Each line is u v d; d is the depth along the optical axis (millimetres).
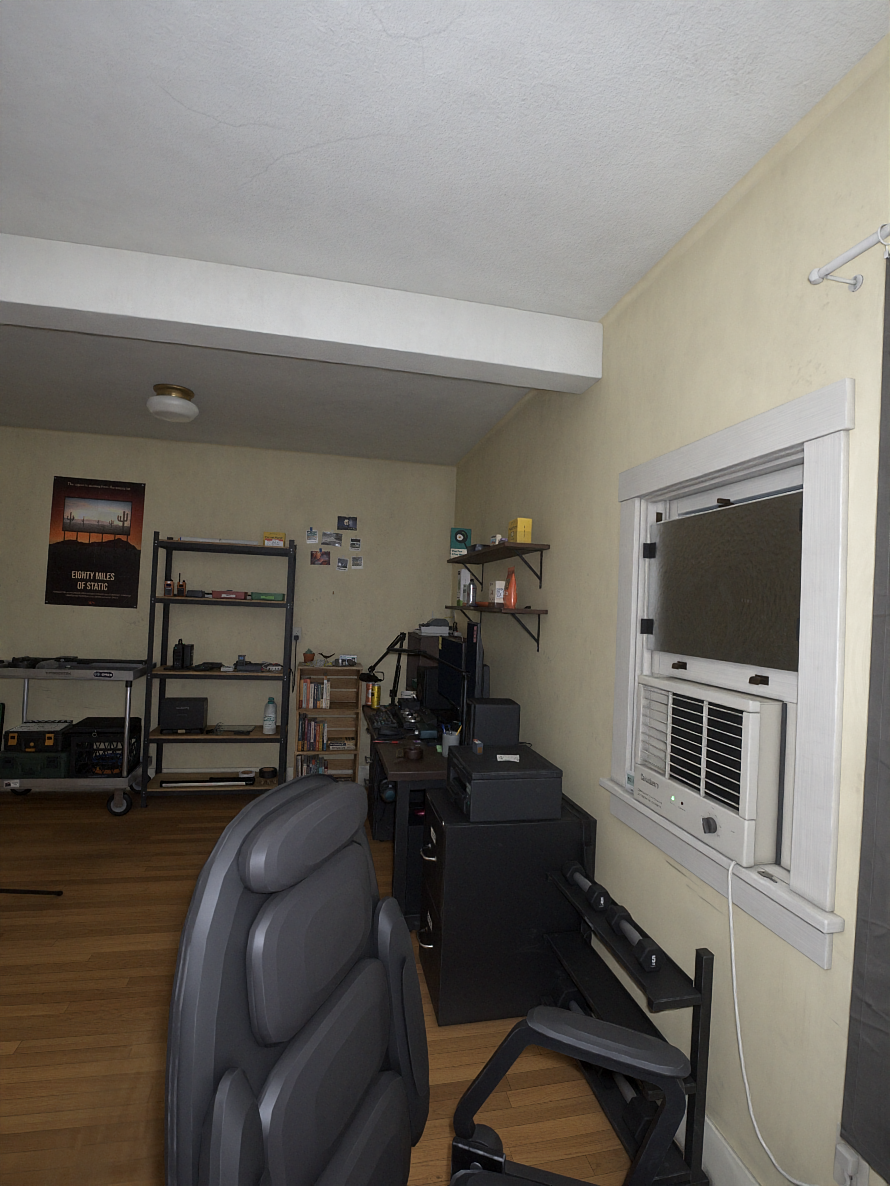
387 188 1494
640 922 1729
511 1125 1501
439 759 2479
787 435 1230
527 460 2927
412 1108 856
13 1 1015
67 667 3622
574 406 2389
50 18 1049
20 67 1154
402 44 1091
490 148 1345
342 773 4298
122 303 1794
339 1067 666
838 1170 1023
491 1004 1900
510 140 1318
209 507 4137
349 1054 690
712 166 1363
